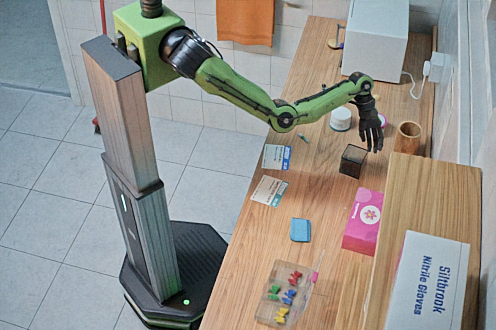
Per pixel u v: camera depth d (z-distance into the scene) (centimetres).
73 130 365.6
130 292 259.4
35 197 329.5
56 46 426.2
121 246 306.6
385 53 239.6
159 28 171.0
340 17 285.9
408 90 247.9
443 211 109.5
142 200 206.2
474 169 116.5
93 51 178.3
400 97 244.9
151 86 182.2
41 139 360.8
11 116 375.9
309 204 207.8
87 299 285.3
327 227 201.0
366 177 215.6
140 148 191.6
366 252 191.9
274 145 227.1
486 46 155.6
